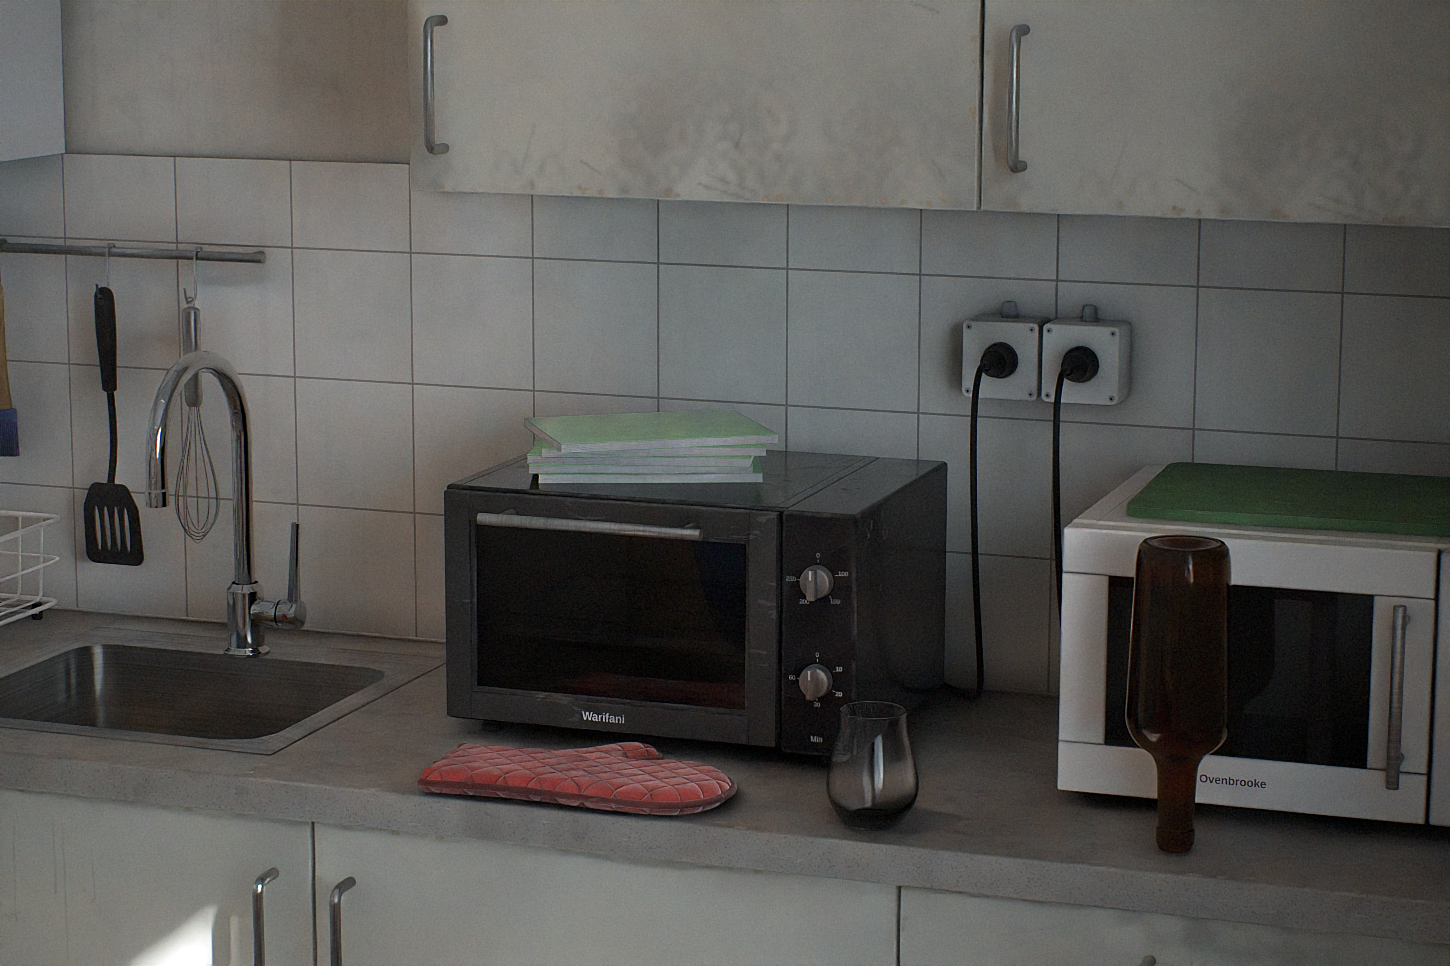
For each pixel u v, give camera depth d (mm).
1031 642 3417
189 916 3173
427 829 3030
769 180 3090
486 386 3585
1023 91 2990
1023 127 2996
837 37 3043
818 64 3054
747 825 2933
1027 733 3263
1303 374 3270
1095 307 3312
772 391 3470
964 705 3377
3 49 3589
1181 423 3322
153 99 3680
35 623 3747
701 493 3165
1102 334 3278
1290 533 2921
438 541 3638
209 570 3746
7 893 3242
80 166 3715
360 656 3581
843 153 3060
